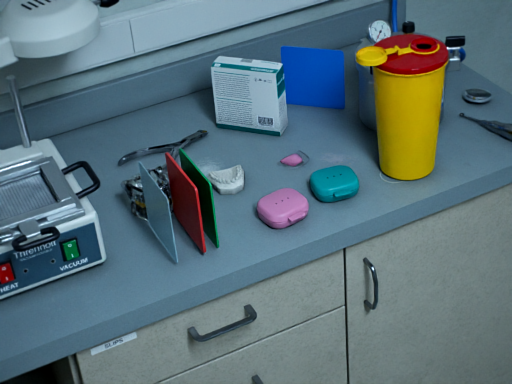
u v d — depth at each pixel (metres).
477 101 1.828
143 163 1.756
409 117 1.560
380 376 1.805
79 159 1.784
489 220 1.728
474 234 1.728
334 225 1.557
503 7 2.278
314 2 1.985
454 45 1.739
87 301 1.446
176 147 1.794
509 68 2.389
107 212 1.635
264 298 1.557
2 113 1.799
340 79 1.827
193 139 1.795
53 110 1.835
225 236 1.554
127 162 1.763
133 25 1.814
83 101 1.855
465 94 1.842
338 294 1.636
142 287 1.463
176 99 1.948
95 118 1.886
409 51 1.549
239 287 1.500
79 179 1.728
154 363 1.513
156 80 1.908
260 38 1.983
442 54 1.535
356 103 1.880
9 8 1.531
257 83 1.748
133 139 1.830
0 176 1.514
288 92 1.882
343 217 1.573
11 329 1.406
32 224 1.403
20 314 1.433
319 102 1.872
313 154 1.738
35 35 1.489
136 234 1.577
